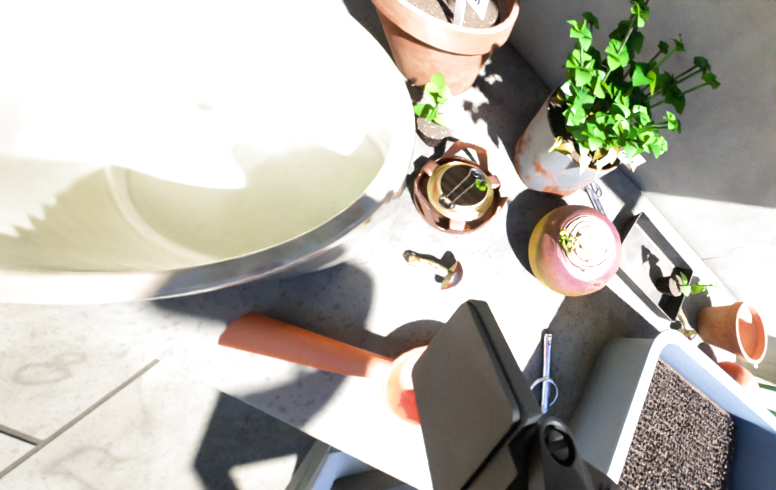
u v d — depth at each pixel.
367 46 0.189
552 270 0.296
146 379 0.651
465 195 0.289
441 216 0.307
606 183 0.482
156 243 0.199
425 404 0.072
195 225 0.214
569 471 0.055
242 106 0.244
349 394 0.245
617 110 0.248
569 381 0.359
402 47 0.276
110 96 0.185
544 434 0.062
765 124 0.331
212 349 0.210
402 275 0.287
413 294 0.289
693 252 0.571
